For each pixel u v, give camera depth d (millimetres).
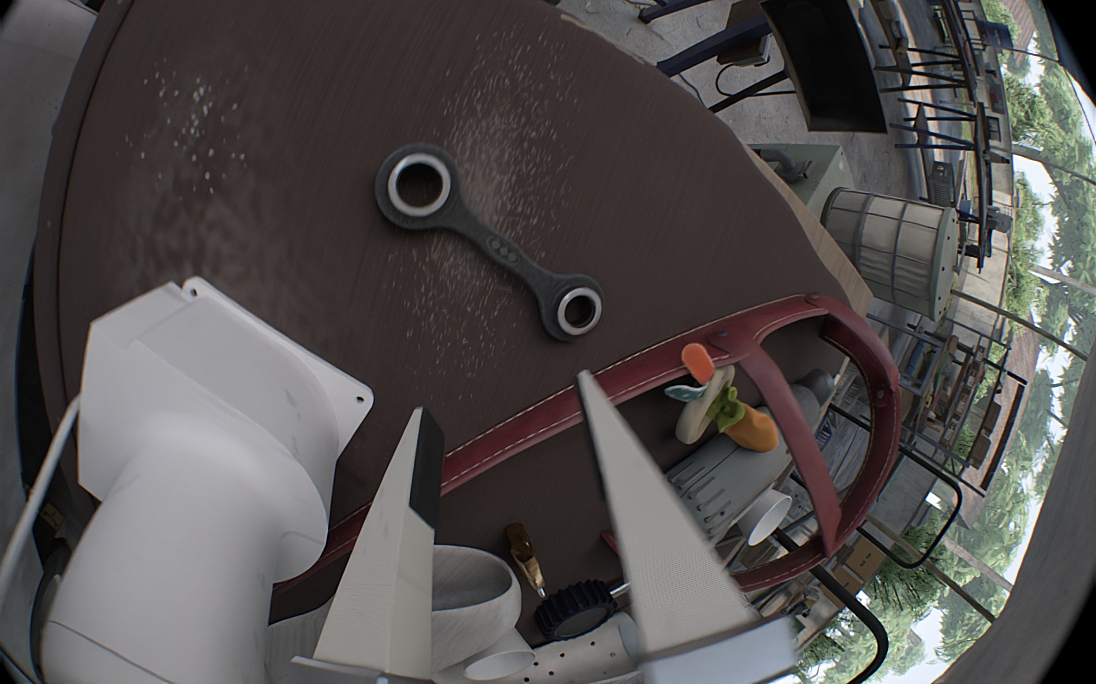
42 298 95
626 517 66
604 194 212
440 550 262
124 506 64
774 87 1177
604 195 213
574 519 305
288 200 158
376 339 199
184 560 67
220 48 110
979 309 3071
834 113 258
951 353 1901
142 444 95
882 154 1615
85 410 84
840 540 195
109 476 95
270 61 126
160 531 67
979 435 1371
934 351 3563
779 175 855
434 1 142
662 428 300
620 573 372
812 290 317
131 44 79
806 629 3155
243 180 145
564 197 206
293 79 135
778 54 1125
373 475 227
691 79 1062
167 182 126
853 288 356
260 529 109
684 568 55
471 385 228
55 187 82
